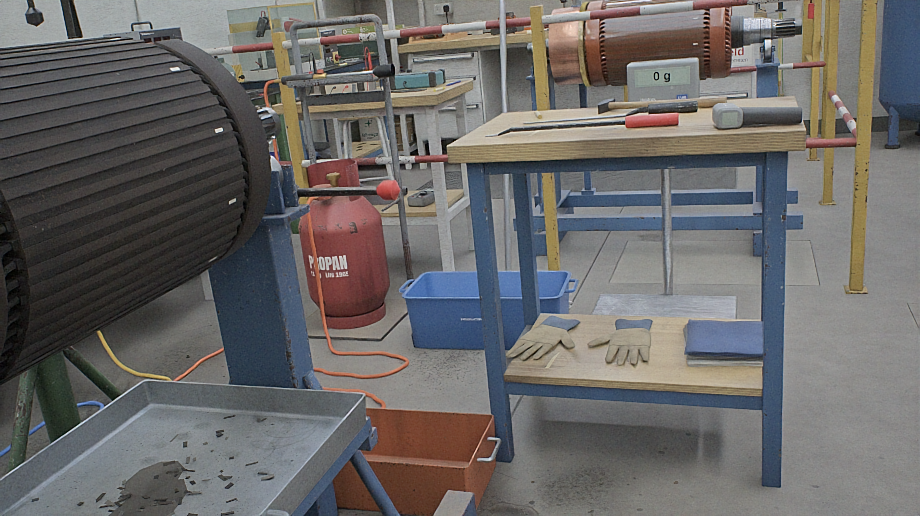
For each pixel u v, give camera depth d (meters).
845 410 2.106
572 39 3.372
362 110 3.355
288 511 1.152
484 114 5.491
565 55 3.399
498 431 2.014
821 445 1.966
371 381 2.561
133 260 0.942
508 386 1.974
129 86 0.985
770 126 1.614
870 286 2.878
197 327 3.185
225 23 4.686
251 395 1.466
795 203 3.603
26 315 0.813
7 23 3.311
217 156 1.073
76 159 0.861
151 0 4.106
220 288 1.457
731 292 2.959
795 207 3.905
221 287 1.455
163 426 1.461
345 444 1.319
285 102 3.326
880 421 2.040
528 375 1.944
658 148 1.643
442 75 3.544
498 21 2.953
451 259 3.444
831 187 3.871
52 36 3.525
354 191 1.388
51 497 1.271
